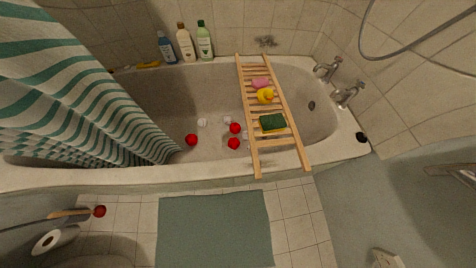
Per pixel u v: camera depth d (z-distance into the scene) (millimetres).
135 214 749
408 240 325
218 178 401
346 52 531
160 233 704
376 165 451
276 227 758
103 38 521
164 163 643
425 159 289
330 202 737
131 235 683
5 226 512
